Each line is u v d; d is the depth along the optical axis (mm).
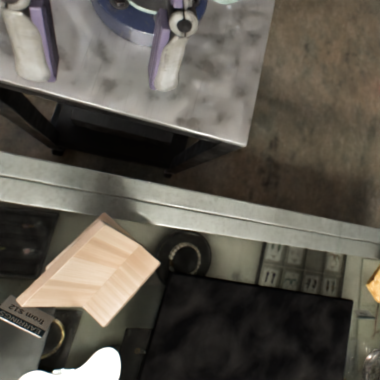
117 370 358
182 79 517
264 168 1523
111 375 355
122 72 477
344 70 1868
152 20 466
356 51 1940
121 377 540
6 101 545
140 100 482
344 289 1035
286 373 444
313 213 1603
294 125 1643
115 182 405
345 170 1742
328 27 1869
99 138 1034
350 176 1751
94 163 1204
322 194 1647
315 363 466
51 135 895
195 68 530
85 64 456
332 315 493
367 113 1892
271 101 1605
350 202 1720
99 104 455
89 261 288
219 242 879
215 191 1396
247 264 904
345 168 1745
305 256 983
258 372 427
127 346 551
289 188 1565
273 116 1595
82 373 344
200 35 545
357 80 1901
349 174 1750
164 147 1121
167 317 389
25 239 677
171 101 503
